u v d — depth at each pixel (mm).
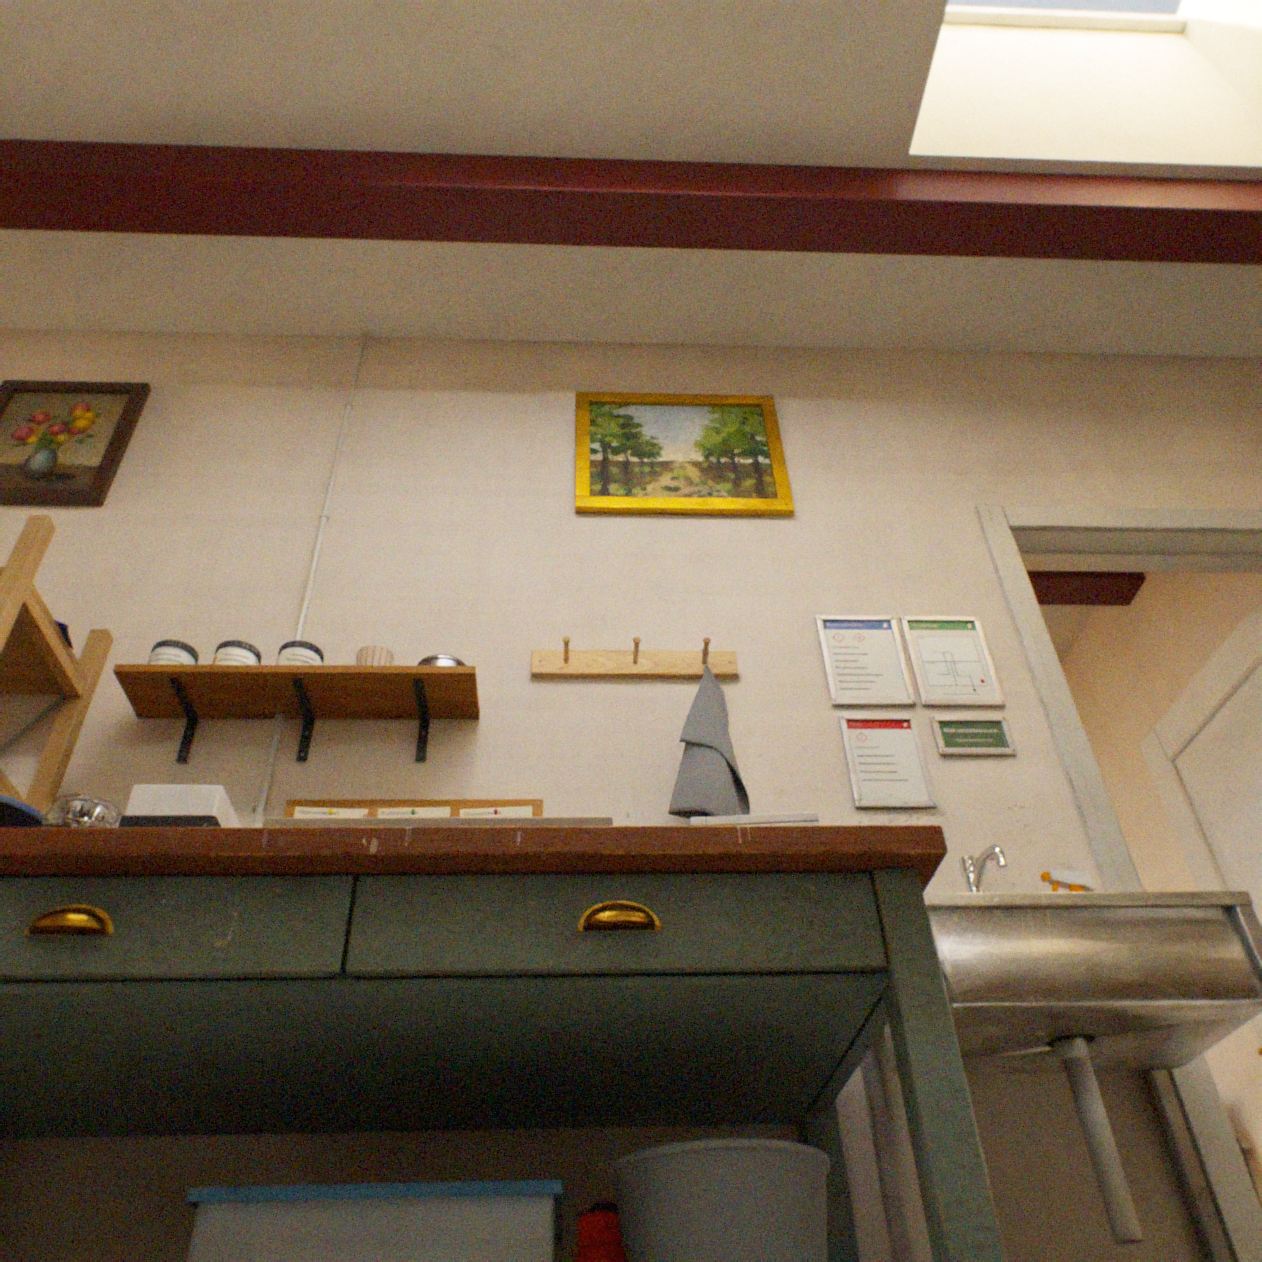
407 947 1272
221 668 2181
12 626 2141
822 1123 1745
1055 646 4519
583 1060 1485
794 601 2613
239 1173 1741
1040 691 2445
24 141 2727
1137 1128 1855
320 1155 1764
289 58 2602
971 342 3308
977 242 2855
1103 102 3103
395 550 2658
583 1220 1395
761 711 2393
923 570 2703
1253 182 2913
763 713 2390
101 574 2559
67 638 2199
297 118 2714
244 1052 1417
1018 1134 1839
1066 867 2177
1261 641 3044
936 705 2422
